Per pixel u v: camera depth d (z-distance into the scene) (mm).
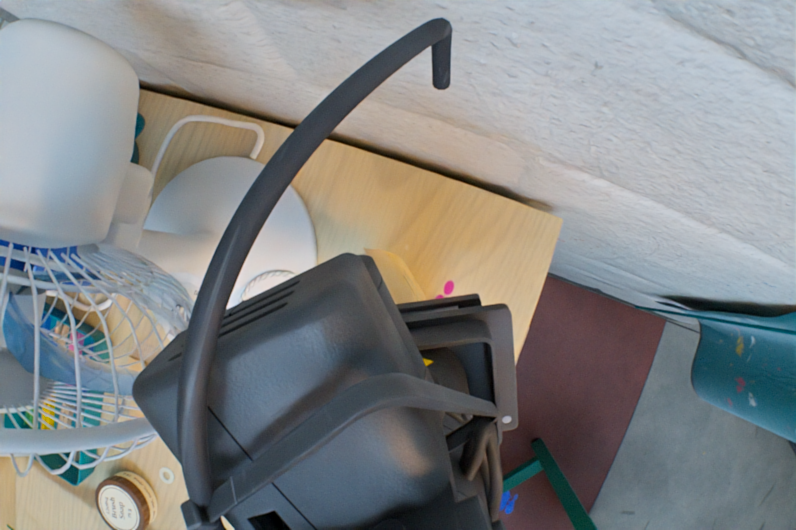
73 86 159
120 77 182
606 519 1274
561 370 1297
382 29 209
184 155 457
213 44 294
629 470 1272
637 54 152
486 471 136
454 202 433
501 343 208
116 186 203
